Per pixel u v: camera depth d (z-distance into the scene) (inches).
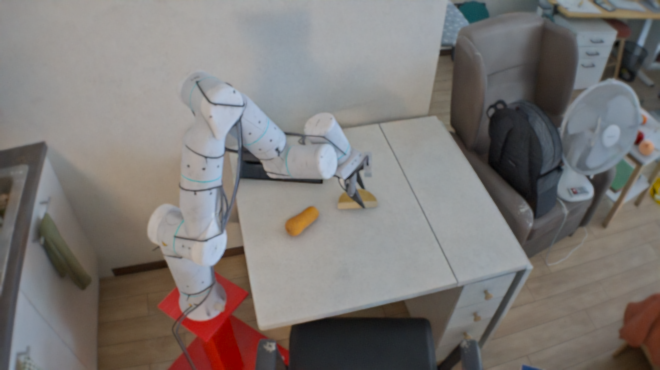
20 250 52.09
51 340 57.26
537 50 87.15
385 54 71.65
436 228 64.33
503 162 82.59
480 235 63.63
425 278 58.84
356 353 61.81
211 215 48.80
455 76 81.83
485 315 68.57
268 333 84.48
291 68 69.33
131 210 80.63
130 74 62.84
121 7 55.75
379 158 73.54
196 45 62.68
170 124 70.57
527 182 77.42
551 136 72.64
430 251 61.69
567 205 84.65
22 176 60.43
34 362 47.09
